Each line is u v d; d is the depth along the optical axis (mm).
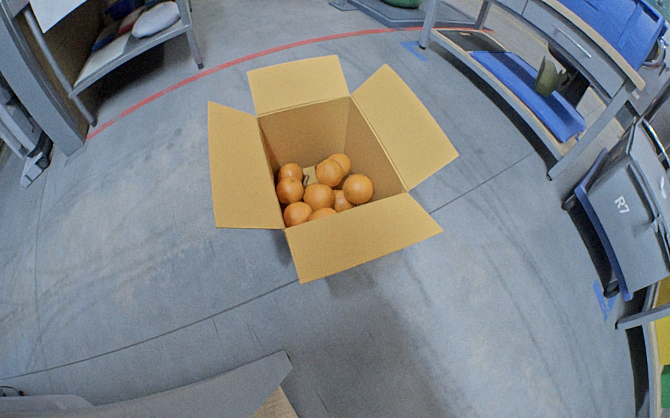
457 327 563
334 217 412
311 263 347
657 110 679
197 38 1204
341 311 585
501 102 980
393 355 537
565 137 674
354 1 1355
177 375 485
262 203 405
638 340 416
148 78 1028
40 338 421
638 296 522
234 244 651
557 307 564
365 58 1051
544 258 641
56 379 369
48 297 507
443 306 589
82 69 751
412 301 596
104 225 656
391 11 1284
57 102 585
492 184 759
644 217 322
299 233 394
